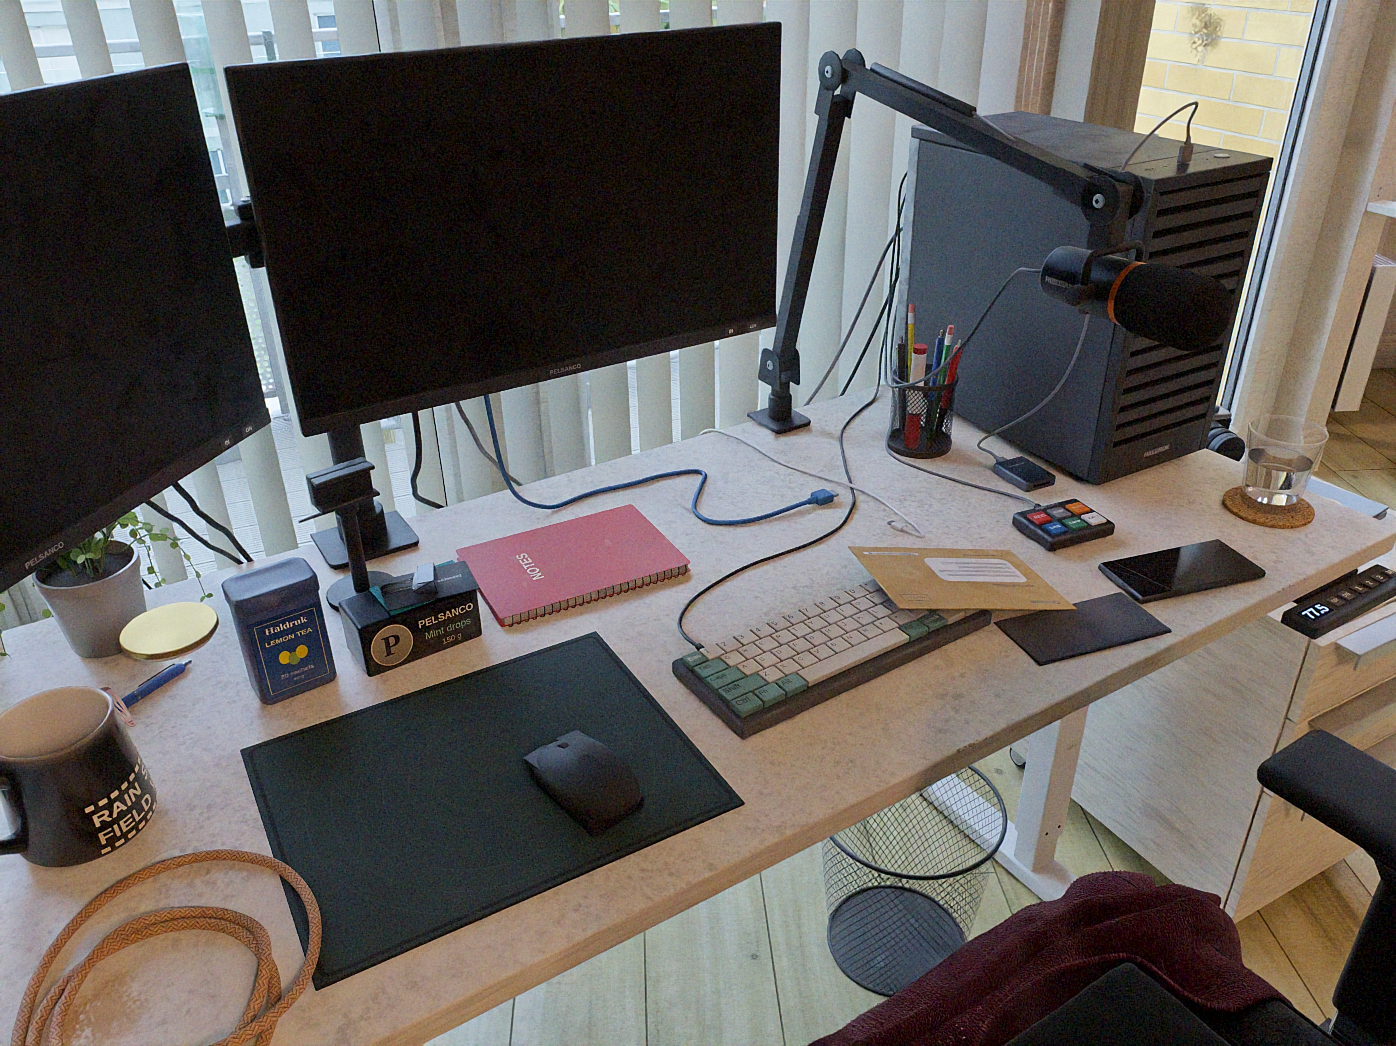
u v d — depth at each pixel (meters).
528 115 1.000
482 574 1.128
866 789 0.863
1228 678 1.481
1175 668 1.559
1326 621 1.100
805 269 1.334
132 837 0.824
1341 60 2.498
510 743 0.913
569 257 1.082
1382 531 1.196
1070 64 2.018
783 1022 1.552
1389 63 2.503
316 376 0.996
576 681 0.984
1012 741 0.940
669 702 0.961
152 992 0.712
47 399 0.805
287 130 0.898
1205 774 1.559
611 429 1.975
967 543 1.189
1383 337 3.582
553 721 0.936
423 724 0.936
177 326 0.916
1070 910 1.050
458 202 0.999
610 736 0.918
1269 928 1.678
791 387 2.058
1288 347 2.900
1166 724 1.601
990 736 0.917
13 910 0.772
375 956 0.729
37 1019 0.686
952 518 1.237
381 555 1.180
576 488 1.317
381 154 0.946
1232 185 1.166
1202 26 2.345
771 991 1.596
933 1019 0.960
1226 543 1.180
